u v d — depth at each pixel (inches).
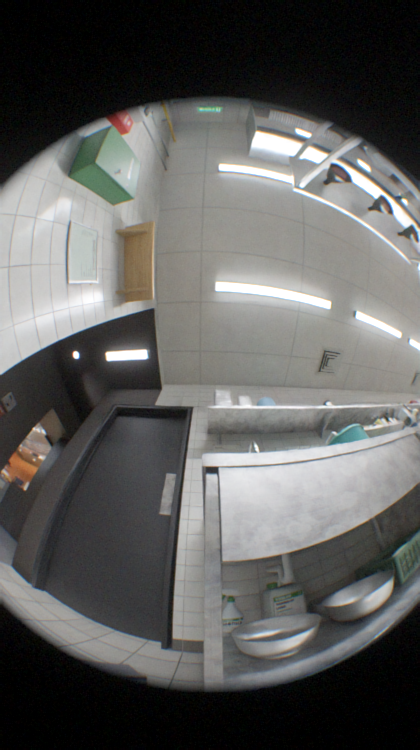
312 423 57.79
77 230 13.27
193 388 86.82
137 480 45.44
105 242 22.52
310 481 15.41
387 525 18.43
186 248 54.54
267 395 82.92
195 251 55.45
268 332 75.28
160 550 28.37
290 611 9.40
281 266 57.89
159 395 80.38
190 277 61.98
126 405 73.54
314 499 13.44
